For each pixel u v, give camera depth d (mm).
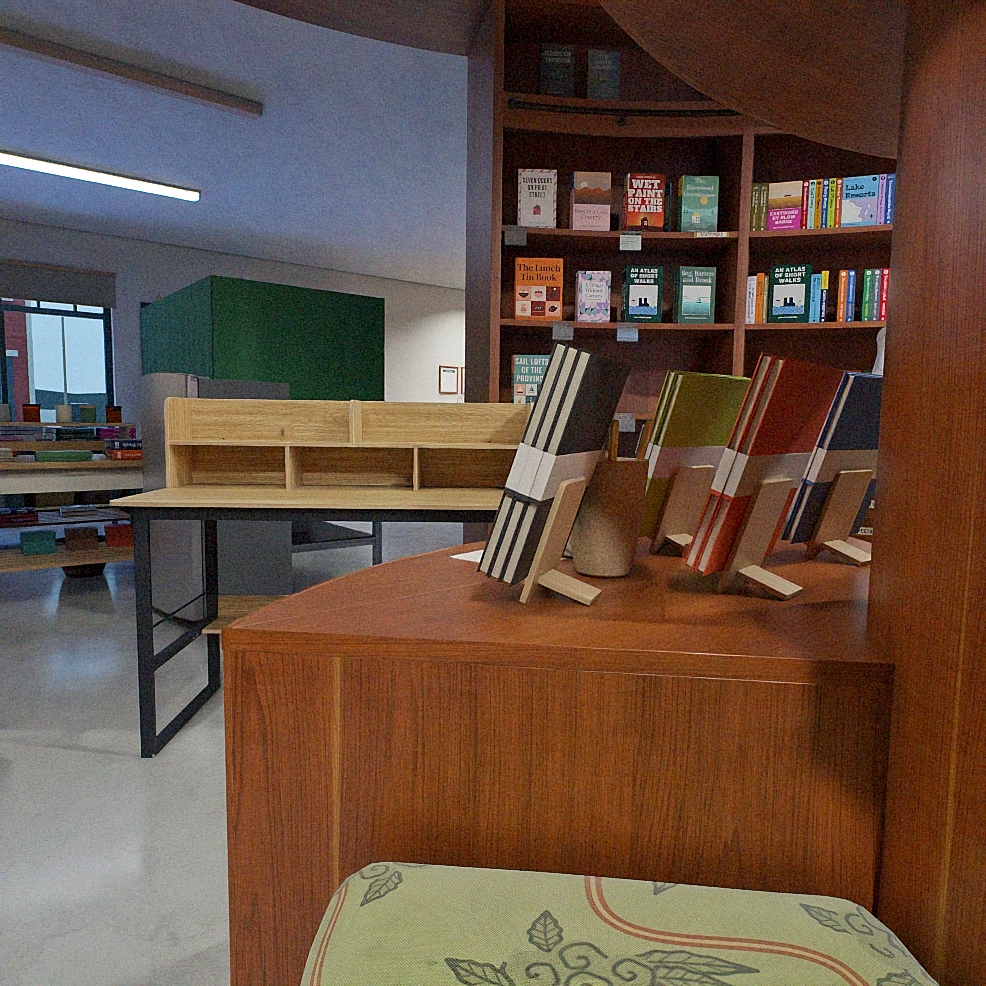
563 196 3276
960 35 486
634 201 3017
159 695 2484
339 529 4773
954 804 485
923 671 517
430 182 5654
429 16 3010
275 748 632
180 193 5841
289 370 4088
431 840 621
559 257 3301
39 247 7059
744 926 503
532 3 2906
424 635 614
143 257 7639
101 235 7380
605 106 2957
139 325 7670
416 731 614
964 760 476
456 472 2540
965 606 476
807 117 874
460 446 2344
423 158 5140
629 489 827
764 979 451
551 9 2946
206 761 2011
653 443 950
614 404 790
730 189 3082
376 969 461
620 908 521
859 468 978
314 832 635
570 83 2953
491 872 570
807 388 744
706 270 3046
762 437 710
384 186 5766
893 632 563
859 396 901
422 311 9834
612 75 2964
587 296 3046
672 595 771
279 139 4829
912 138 557
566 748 598
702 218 3025
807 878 583
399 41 3211
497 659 599
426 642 605
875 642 606
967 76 478
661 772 590
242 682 630
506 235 3015
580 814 602
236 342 3895
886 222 2861
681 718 584
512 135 3239
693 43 708
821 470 921
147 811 1751
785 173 3226
